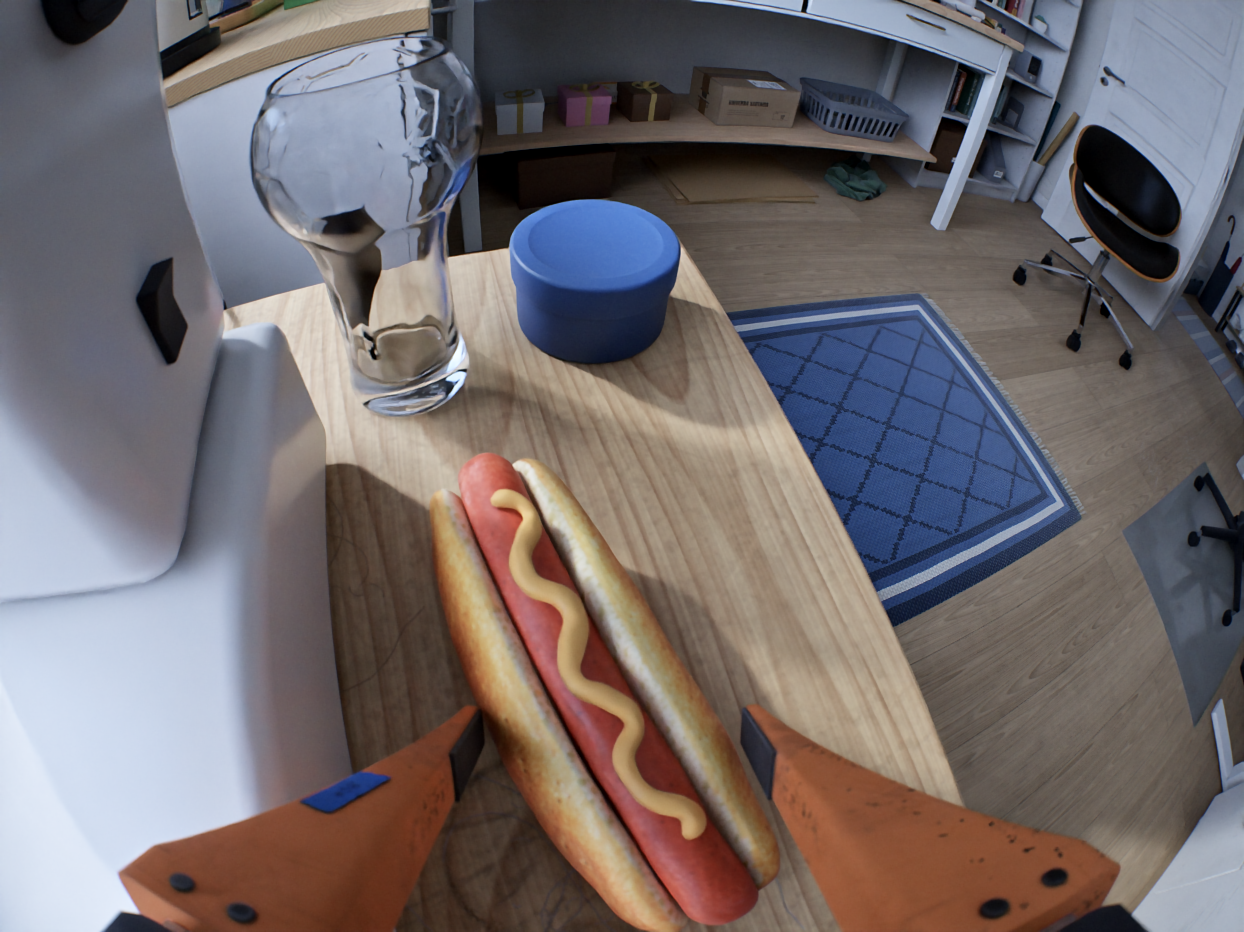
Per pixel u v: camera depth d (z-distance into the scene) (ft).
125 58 0.194
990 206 7.289
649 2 5.081
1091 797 2.408
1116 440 4.479
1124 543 3.714
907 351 4.717
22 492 0.199
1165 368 5.618
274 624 0.397
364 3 1.200
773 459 0.801
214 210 1.267
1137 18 3.382
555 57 5.421
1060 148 6.970
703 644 0.638
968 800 2.533
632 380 0.864
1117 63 4.418
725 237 5.462
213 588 0.364
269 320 0.889
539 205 5.505
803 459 0.806
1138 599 3.377
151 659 0.317
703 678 0.614
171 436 0.349
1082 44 5.233
